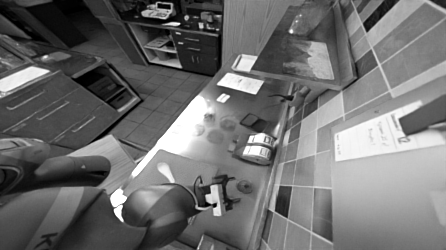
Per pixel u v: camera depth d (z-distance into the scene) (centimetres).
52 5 260.9
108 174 74.9
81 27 379.1
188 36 180.1
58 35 283.8
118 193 58.8
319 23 68.7
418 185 14.4
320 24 67.8
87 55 134.9
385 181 17.4
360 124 24.9
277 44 54.0
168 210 32.1
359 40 42.7
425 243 12.4
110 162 79.0
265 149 59.4
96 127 153.9
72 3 442.2
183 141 74.5
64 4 428.0
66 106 120.9
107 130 175.1
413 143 16.3
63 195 24.6
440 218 11.8
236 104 91.9
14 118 96.7
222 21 153.2
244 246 49.0
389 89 25.4
